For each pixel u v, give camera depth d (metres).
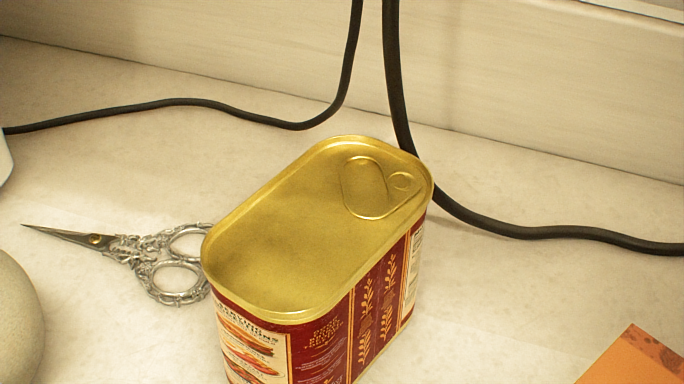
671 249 0.387
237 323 0.279
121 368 0.336
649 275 0.382
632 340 0.195
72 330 0.351
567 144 0.442
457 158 0.448
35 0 0.511
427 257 0.389
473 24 0.412
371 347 0.325
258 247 0.283
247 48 0.477
